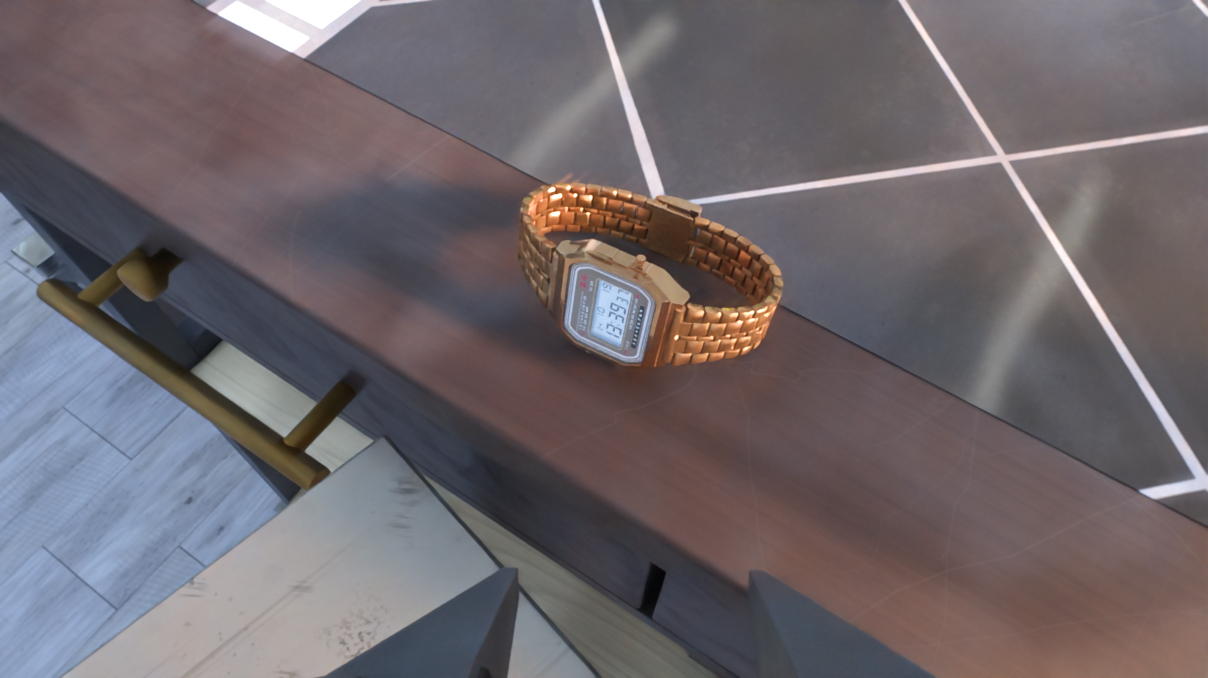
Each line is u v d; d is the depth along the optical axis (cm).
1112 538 20.0
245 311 34.1
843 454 21.0
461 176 25.8
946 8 30.9
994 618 18.9
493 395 21.7
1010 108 28.0
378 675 9.3
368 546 25.0
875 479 20.7
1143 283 24.1
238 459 111.4
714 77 28.5
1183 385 22.3
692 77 28.4
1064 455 21.2
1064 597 19.2
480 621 11.0
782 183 25.9
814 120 27.4
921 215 25.3
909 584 19.3
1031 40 30.0
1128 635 18.8
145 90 27.5
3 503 107.2
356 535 25.2
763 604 11.9
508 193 25.4
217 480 109.7
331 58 28.5
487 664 10.6
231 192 25.2
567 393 21.8
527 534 34.8
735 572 19.3
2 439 112.1
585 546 30.8
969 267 24.3
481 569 24.7
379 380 23.6
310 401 63.9
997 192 25.9
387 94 27.6
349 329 22.7
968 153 26.8
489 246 24.3
